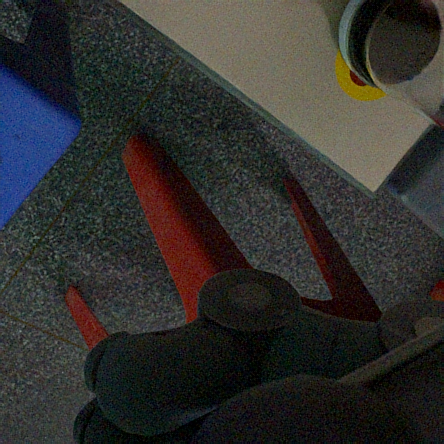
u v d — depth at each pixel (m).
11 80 0.600
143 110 1.152
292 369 0.110
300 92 0.398
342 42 0.384
